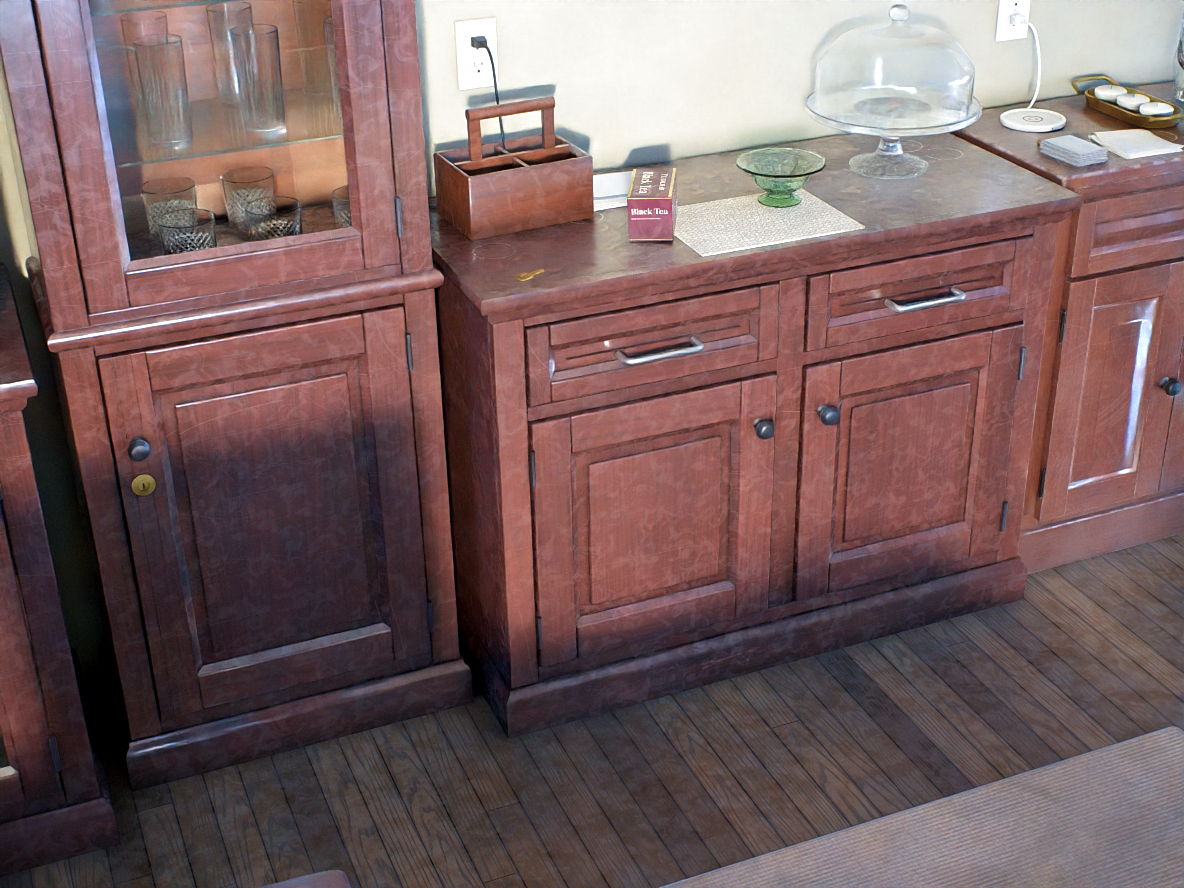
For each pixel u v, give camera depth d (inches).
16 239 100.02
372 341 96.93
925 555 115.85
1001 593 120.26
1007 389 112.04
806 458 107.71
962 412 111.66
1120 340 117.14
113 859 98.23
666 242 100.26
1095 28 124.83
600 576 105.55
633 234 100.22
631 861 97.22
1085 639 116.63
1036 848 97.23
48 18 82.14
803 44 115.53
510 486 99.90
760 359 102.84
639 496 103.98
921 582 117.26
